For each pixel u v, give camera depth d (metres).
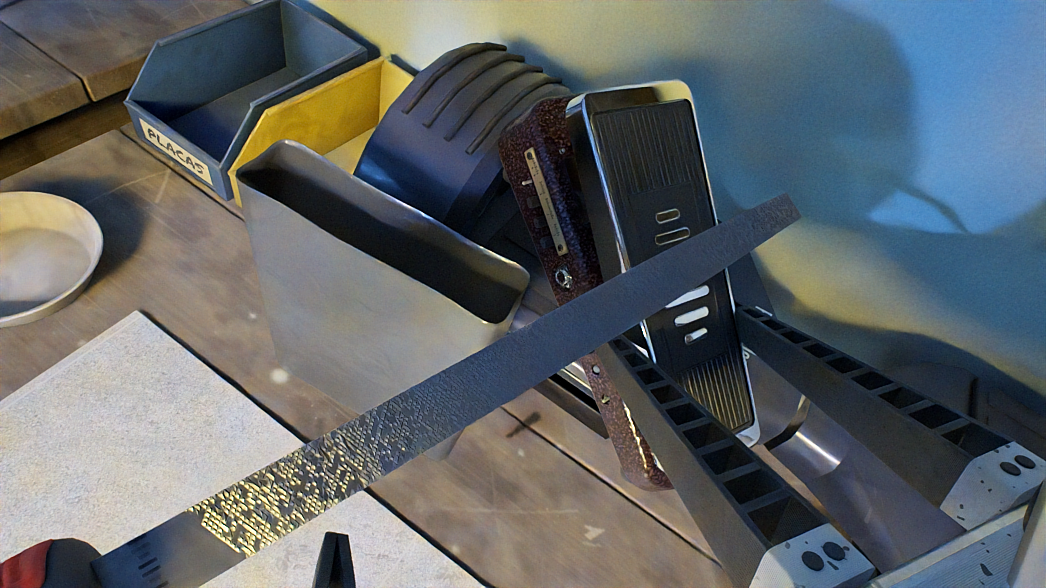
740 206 0.429
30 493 0.304
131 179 0.443
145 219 0.424
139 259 0.404
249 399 0.364
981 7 0.286
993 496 0.146
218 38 0.477
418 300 0.239
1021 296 0.361
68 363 0.348
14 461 0.311
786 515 0.141
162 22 0.531
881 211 0.375
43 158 0.527
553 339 0.133
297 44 0.533
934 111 0.325
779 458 0.343
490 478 0.371
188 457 0.333
